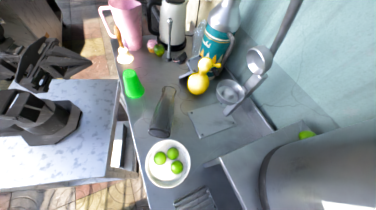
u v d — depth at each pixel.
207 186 0.394
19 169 0.434
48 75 0.287
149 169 0.407
